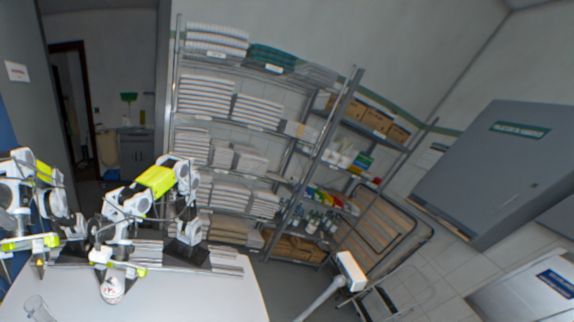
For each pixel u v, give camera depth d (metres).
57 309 0.640
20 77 0.631
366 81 0.692
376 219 1.213
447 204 0.672
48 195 0.415
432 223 0.901
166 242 0.804
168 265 0.721
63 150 1.334
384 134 0.782
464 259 0.717
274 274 1.937
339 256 0.299
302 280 1.937
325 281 1.985
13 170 0.231
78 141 3.761
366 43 0.525
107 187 3.039
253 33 0.637
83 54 1.469
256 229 2.129
